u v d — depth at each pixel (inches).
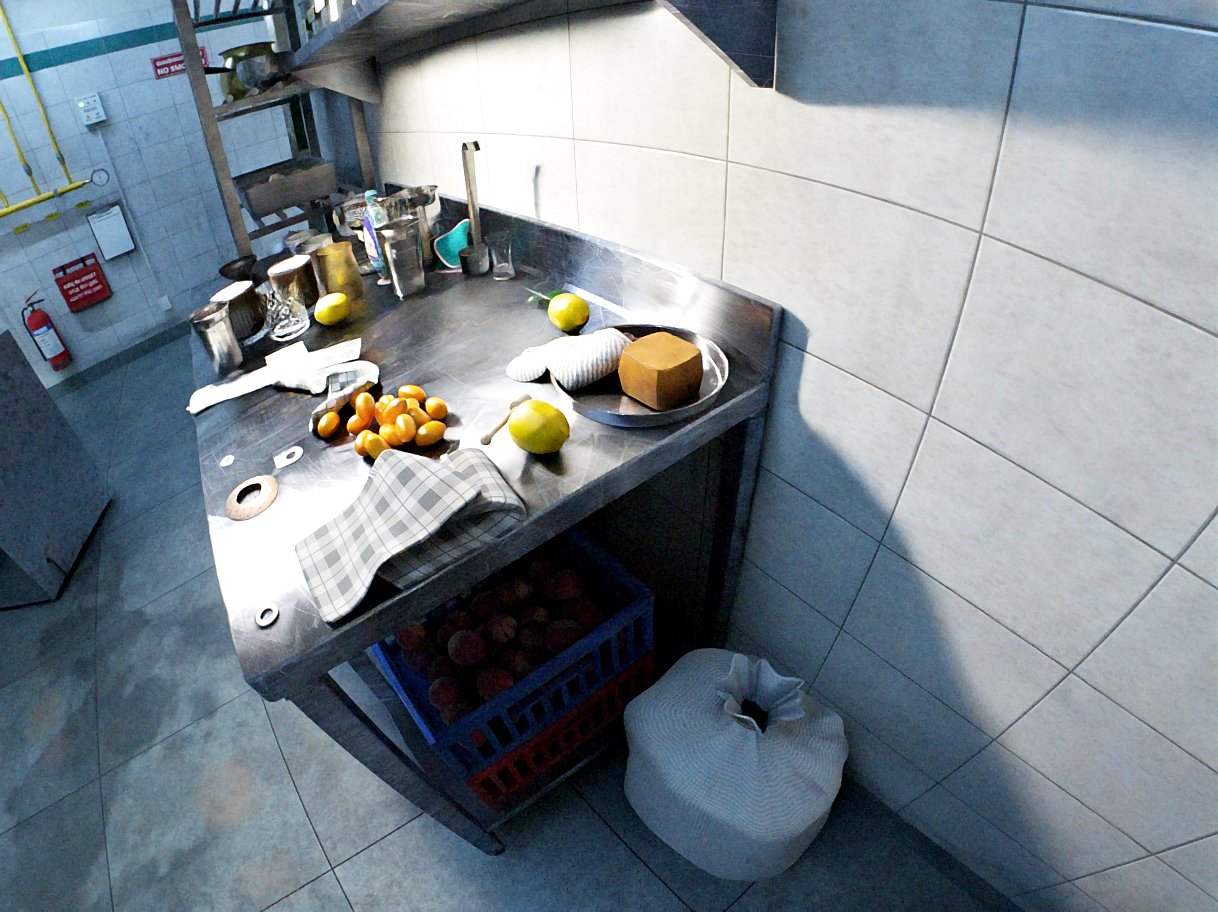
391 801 38.65
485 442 20.64
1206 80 8.11
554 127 30.01
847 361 22.79
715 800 26.22
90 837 30.51
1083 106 10.88
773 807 25.28
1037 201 13.44
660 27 20.79
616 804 39.67
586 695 33.43
